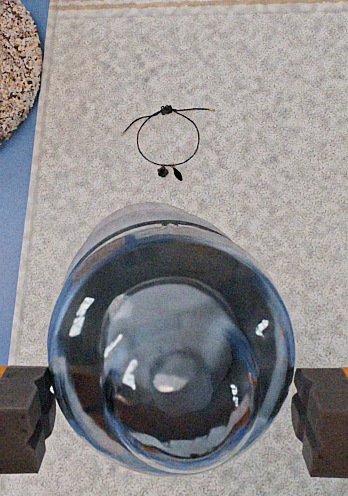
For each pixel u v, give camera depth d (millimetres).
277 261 387
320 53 422
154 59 438
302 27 429
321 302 376
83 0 460
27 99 433
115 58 443
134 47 443
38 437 95
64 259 406
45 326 395
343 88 413
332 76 416
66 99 439
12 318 404
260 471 355
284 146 407
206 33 438
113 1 456
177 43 439
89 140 428
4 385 95
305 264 384
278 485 351
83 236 409
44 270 406
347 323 371
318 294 378
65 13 459
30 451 92
